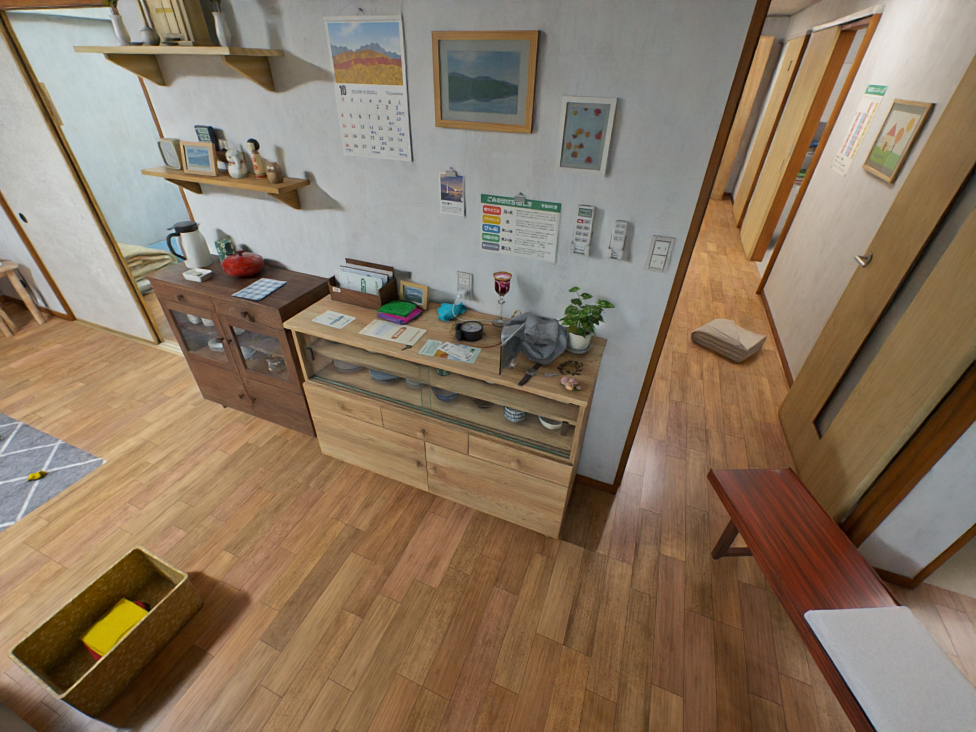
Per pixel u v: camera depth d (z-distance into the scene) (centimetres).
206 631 158.9
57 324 339.9
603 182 140.5
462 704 142.1
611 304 146.1
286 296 191.8
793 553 152.8
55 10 343.1
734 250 507.5
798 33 496.3
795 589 142.2
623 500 210.5
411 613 165.4
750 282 431.2
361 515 200.9
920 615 168.0
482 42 131.5
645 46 118.3
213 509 202.2
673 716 140.4
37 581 173.0
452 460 180.0
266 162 188.3
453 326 173.9
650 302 155.6
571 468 155.6
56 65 364.7
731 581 177.9
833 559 151.2
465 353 157.6
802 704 143.7
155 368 293.8
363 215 183.5
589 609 167.8
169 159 195.3
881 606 138.1
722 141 122.2
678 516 203.4
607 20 118.5
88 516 198.0
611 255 150.1
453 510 204.0
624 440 193.6
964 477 145.9
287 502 206.2
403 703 142.0
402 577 177.0
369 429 191.3
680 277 146.2
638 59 120.4
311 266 211.1
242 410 242.0
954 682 117.5
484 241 167.5
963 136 159.0
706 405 271.3
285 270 215.7
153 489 211.0
